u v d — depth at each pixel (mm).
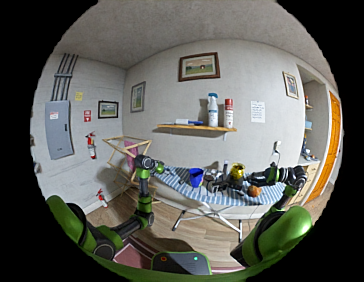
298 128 403
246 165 676
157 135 984
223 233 563
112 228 98
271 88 493
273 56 383
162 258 186
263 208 595
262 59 456
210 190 490
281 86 437
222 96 685
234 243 367
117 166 1158
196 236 577
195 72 725
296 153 426
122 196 1056
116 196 1001
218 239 489
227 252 269
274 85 472
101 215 491
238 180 504
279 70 401
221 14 237
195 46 674
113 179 1041
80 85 455
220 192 467
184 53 731
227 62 606
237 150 697
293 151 448
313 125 409
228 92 660
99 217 436
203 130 788
